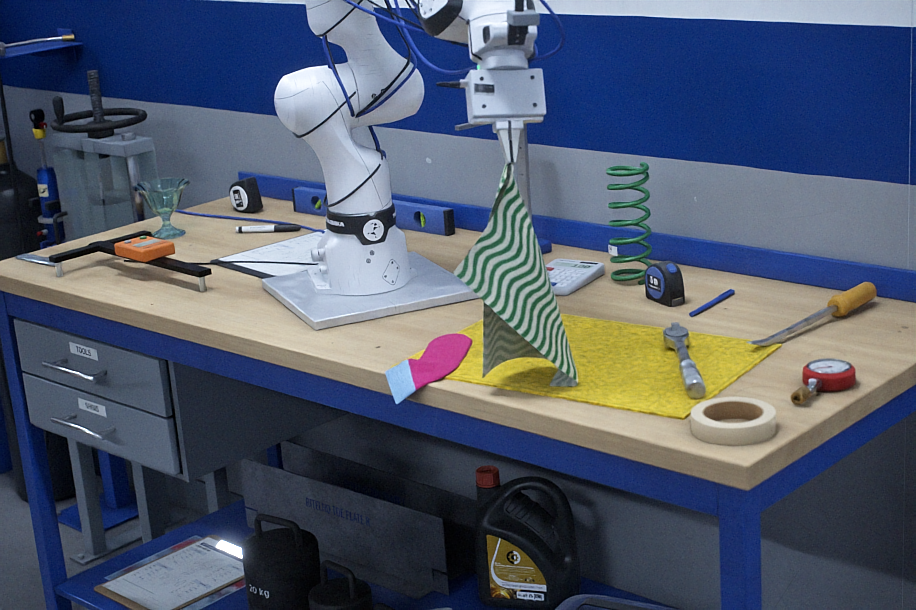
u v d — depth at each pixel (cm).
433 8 221.2
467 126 278.7
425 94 313.4
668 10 268.6
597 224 291.1
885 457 263.5
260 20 341.2
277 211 340.4
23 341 312.0
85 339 296.2
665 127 275.7
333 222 268.8
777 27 255.1
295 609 305.9
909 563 266.0
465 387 228.0
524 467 323.3
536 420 217.3
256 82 347.8
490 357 224.9
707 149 270.9
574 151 291.2
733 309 253.6
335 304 265.8
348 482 344.0
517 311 217.3
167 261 290.9
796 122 257.6
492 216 217.3
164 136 376.4
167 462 288.2
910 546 264.9
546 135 294.8
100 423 300.5
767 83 259.3
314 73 260.6
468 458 334.2
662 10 269.4
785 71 256.3
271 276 290.4
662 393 219.1
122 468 414.6
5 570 386.8
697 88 268.9
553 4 285.2
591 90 284.6
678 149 275.1
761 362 229.2
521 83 215.6
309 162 343.0
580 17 281.8
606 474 214.1
